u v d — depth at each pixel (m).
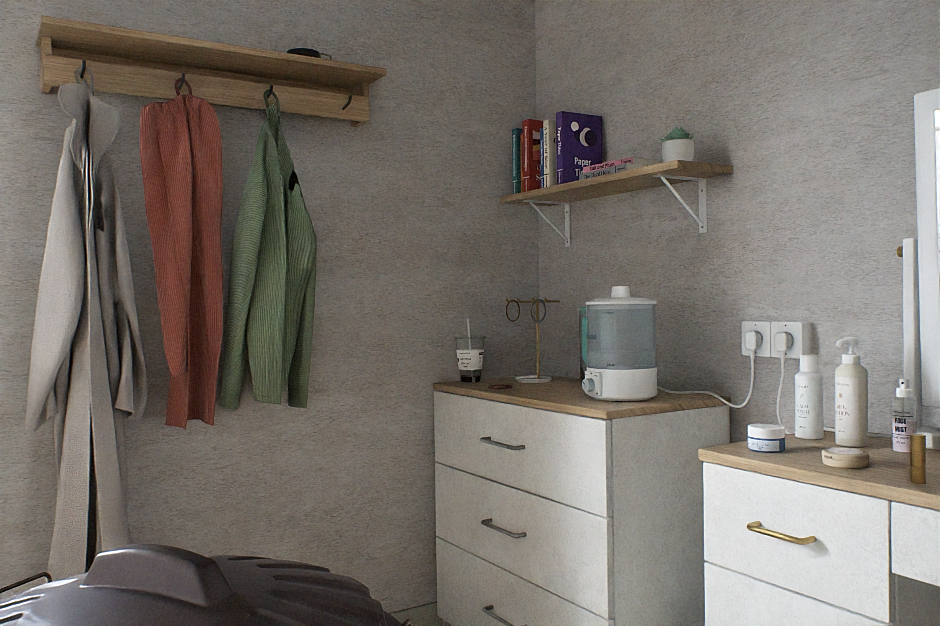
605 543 1.808
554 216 2.637
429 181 2.491
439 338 2.512
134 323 1.874
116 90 1.929
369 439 2.386
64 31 1.816
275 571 0.881
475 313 2.582
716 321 2.073
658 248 2.242
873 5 1.698
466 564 2.323
